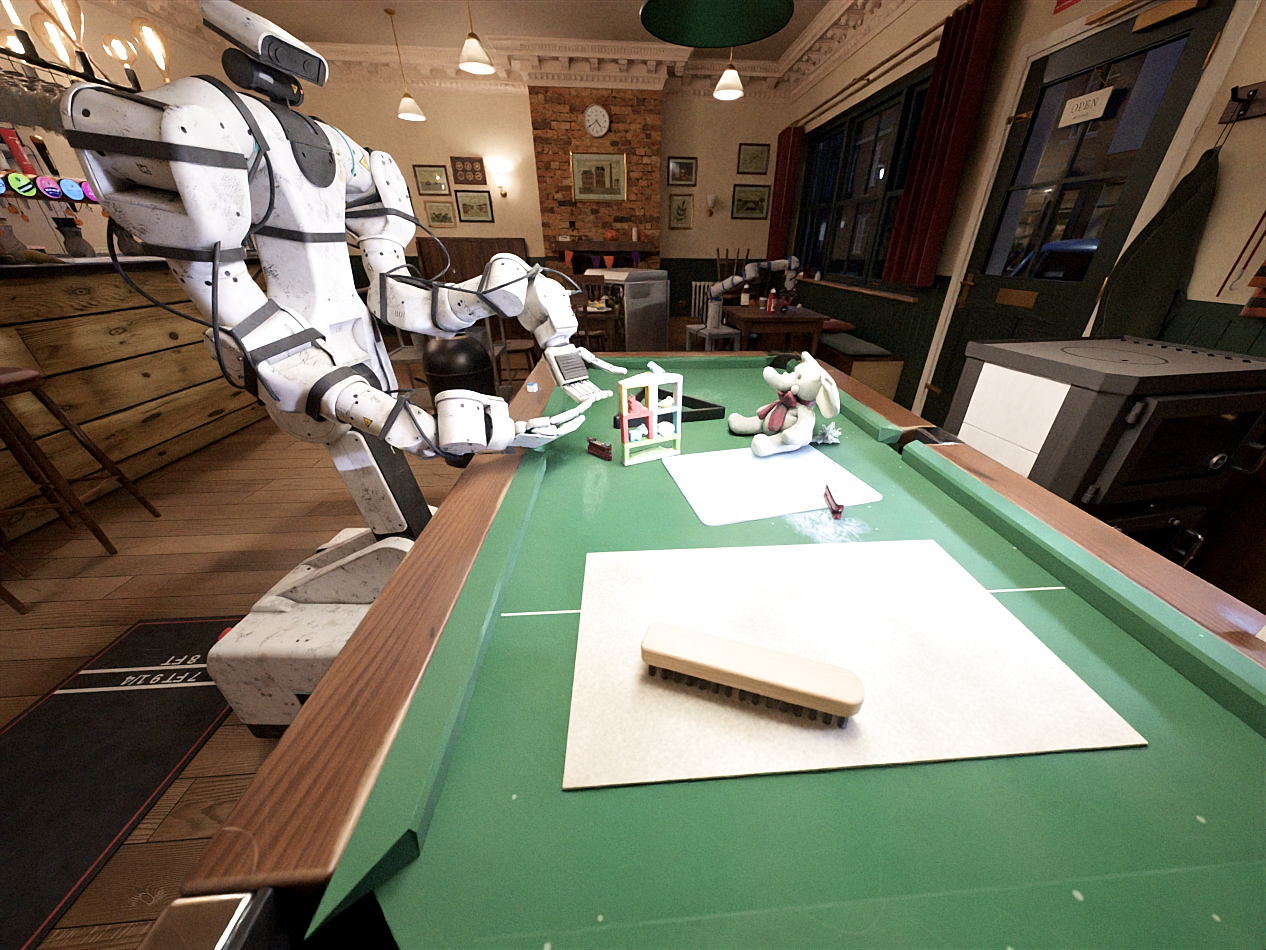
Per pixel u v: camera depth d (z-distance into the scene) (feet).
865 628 1.824
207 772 3.712
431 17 13.370
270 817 1.108
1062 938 0.929
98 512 7.217
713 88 17.187
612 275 14.438
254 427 10.554
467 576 1.924
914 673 1.634
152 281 8.498
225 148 1.968
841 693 1.389
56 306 7.042
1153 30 5.802
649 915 1.050
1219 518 4.457
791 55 15.306
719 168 18.620
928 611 1.913
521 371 15.384
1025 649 1.737
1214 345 5.287
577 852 1.158
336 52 15.380
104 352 7.683
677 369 5.643
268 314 2.358
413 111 13.920
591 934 0.927
